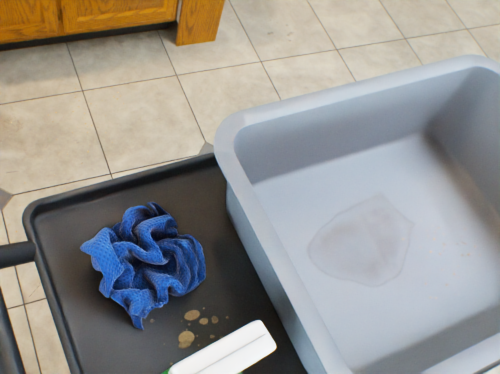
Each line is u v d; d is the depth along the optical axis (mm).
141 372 549
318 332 463
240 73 1945
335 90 599
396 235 678
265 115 564
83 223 613
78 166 1648
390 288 642
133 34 1939
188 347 569
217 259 623
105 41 1900
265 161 637
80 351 547
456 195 726
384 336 612
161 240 597
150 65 1886
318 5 2197
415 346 607
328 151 687
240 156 599
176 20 2010
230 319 592
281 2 2164
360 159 725
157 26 1952
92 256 558
